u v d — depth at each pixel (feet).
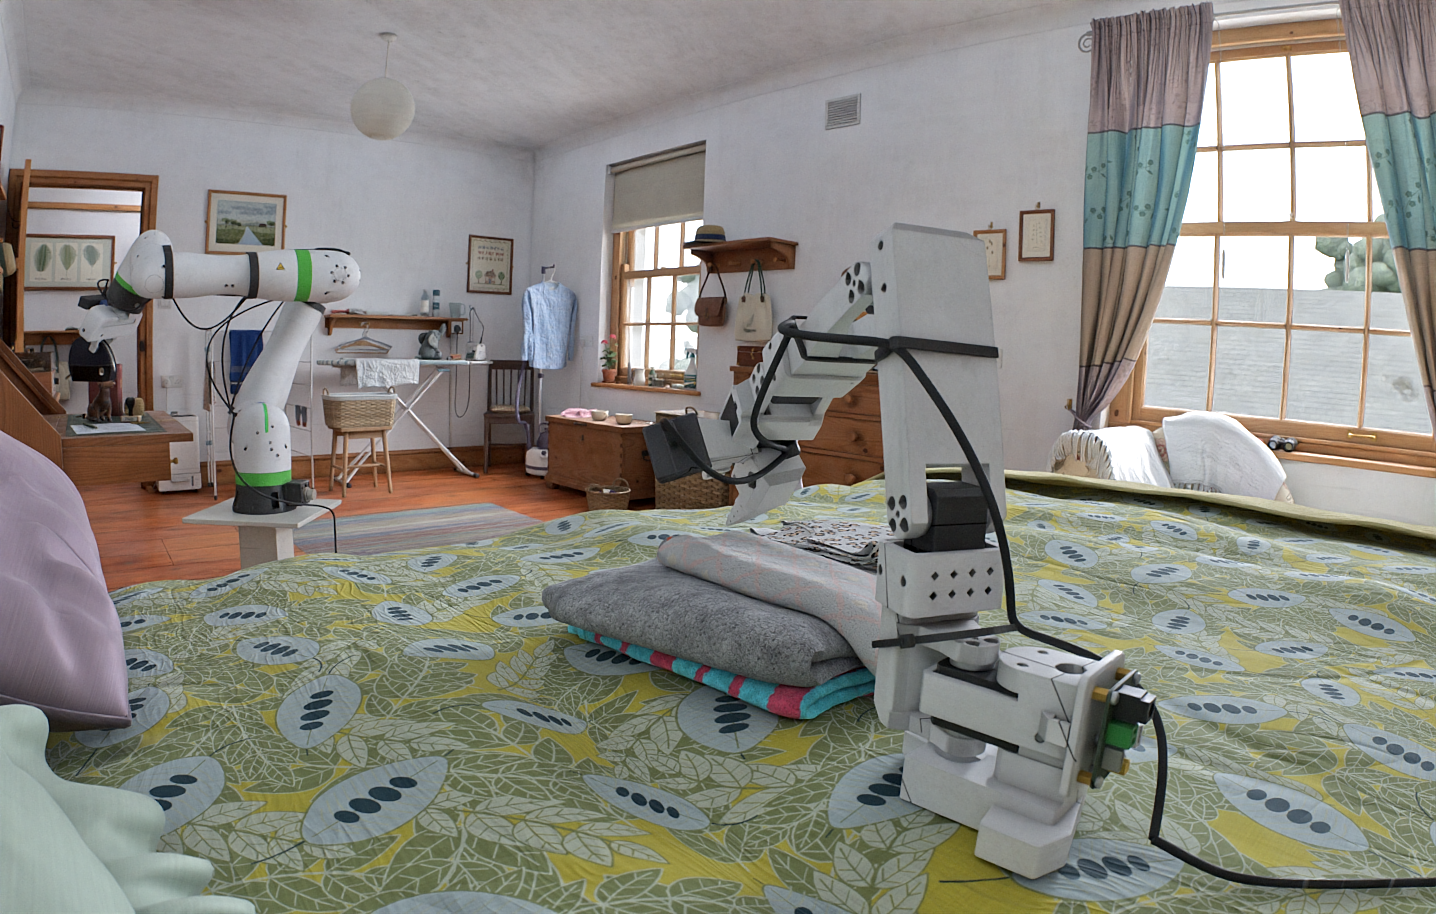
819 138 14.166
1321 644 1.906
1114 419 10.920
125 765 1.100
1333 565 2.765
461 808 1.081
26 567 1.163
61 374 17.054
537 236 21.375
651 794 1.217
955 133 12.138
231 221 16.248
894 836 1.050
